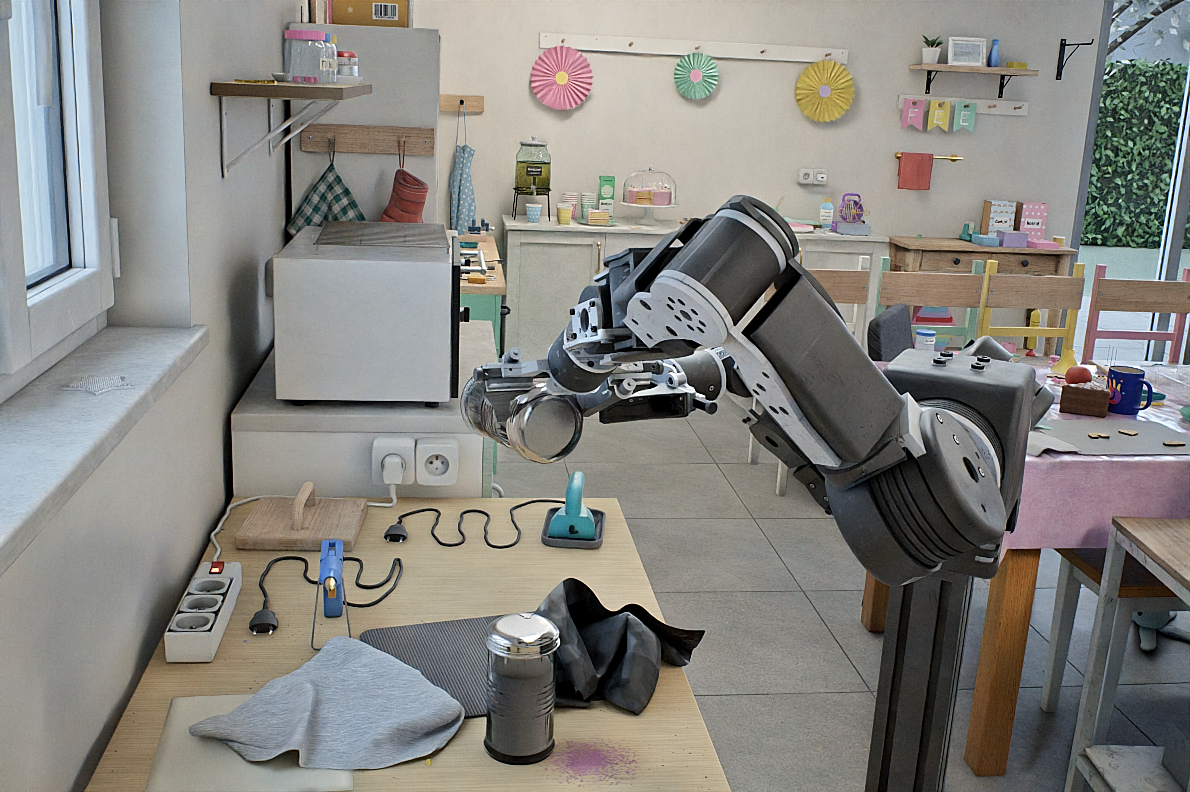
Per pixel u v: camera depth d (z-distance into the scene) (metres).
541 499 1.973
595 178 5.717
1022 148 5.930
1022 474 0.995
